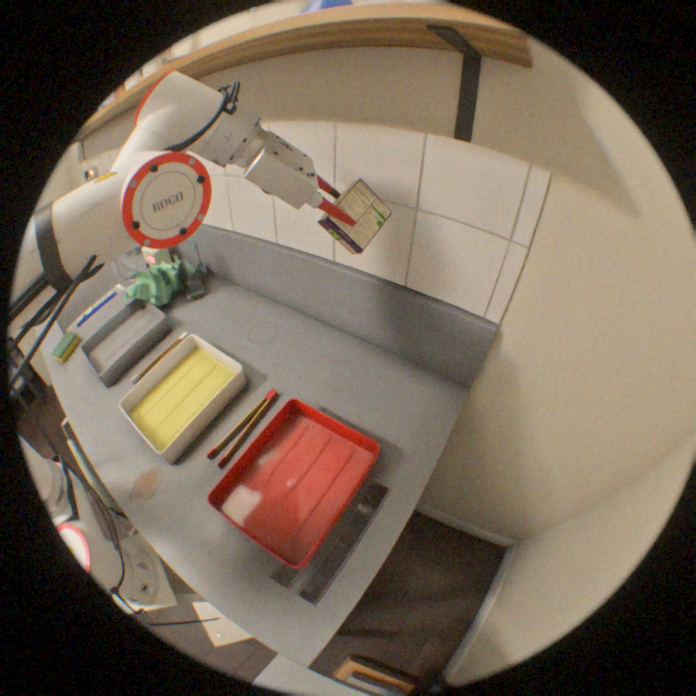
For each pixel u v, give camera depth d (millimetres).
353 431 492
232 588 333
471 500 973
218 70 395
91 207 145
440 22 145
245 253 717
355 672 648
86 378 565
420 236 486
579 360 459
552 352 485
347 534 415
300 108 424
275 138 330
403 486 474
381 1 230
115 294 1024
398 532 420
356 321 669
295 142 472
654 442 430
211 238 752
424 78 309
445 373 629
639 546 358
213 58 264
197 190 204
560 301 422
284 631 295
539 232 378
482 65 257
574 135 258
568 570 578
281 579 356
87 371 580
